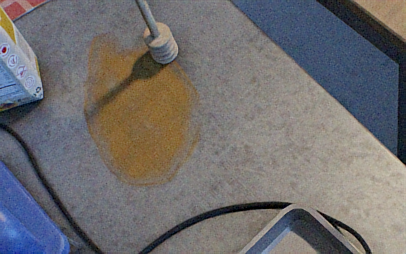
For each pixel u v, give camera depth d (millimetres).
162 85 616
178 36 629
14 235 513
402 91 647
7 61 568
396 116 1290
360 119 1296
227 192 583
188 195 587
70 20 646
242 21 625
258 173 585
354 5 593
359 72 1322
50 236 551
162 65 621
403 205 564
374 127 1289
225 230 575
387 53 617
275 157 587
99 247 583
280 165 585
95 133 612
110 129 610
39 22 649
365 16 593
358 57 1330
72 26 644
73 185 601
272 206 574
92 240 585
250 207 575
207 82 613
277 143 590
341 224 557
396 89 1304
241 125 598
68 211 595
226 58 617
